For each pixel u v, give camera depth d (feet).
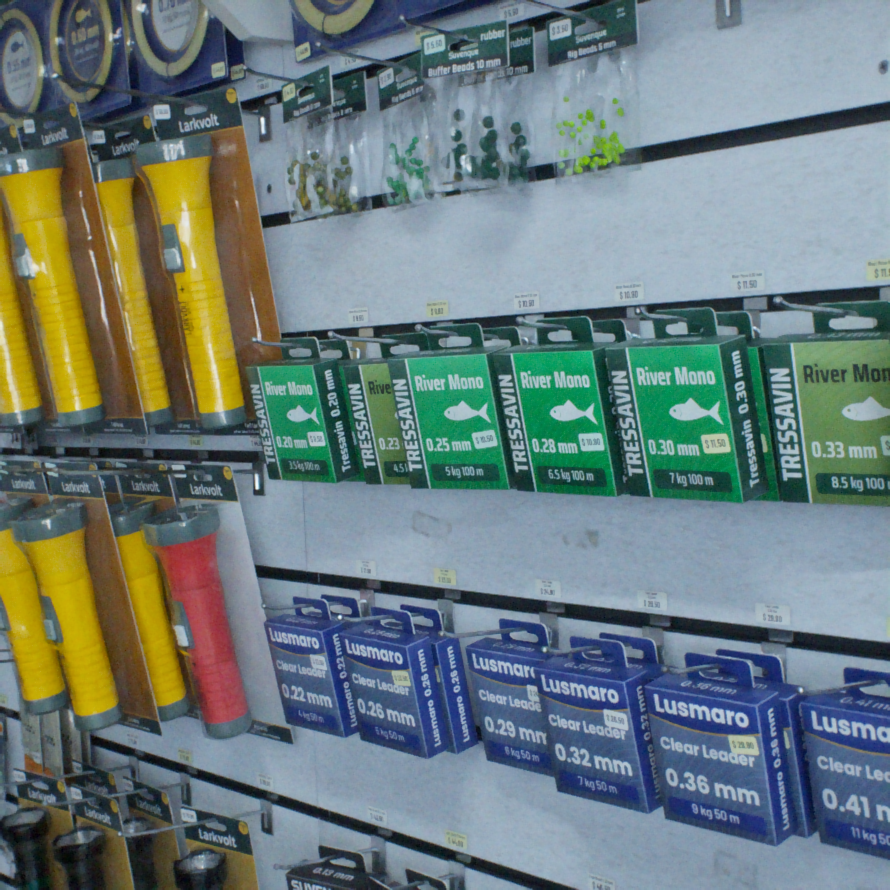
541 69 3.726
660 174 3.463
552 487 3.451
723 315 3.216
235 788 5.013
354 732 4.167
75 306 4.666
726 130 3.315
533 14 3.734
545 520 3.816
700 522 3.440
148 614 4.844
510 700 3.747
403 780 4.315
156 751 5.359
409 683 3.876
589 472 3.352
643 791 3.330
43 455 5.870
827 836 3.096
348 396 4.055
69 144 4.624
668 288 3.467
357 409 4.045
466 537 4.045
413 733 3.920
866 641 3.180
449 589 4.114
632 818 3.657
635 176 3.520
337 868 4.333
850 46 3.069
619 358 3.203
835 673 3.193
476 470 3.612
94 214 4.613
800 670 3.259
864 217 3.070
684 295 3.433
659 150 3.516
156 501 4.879
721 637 3.418
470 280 3.968
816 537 3.207
